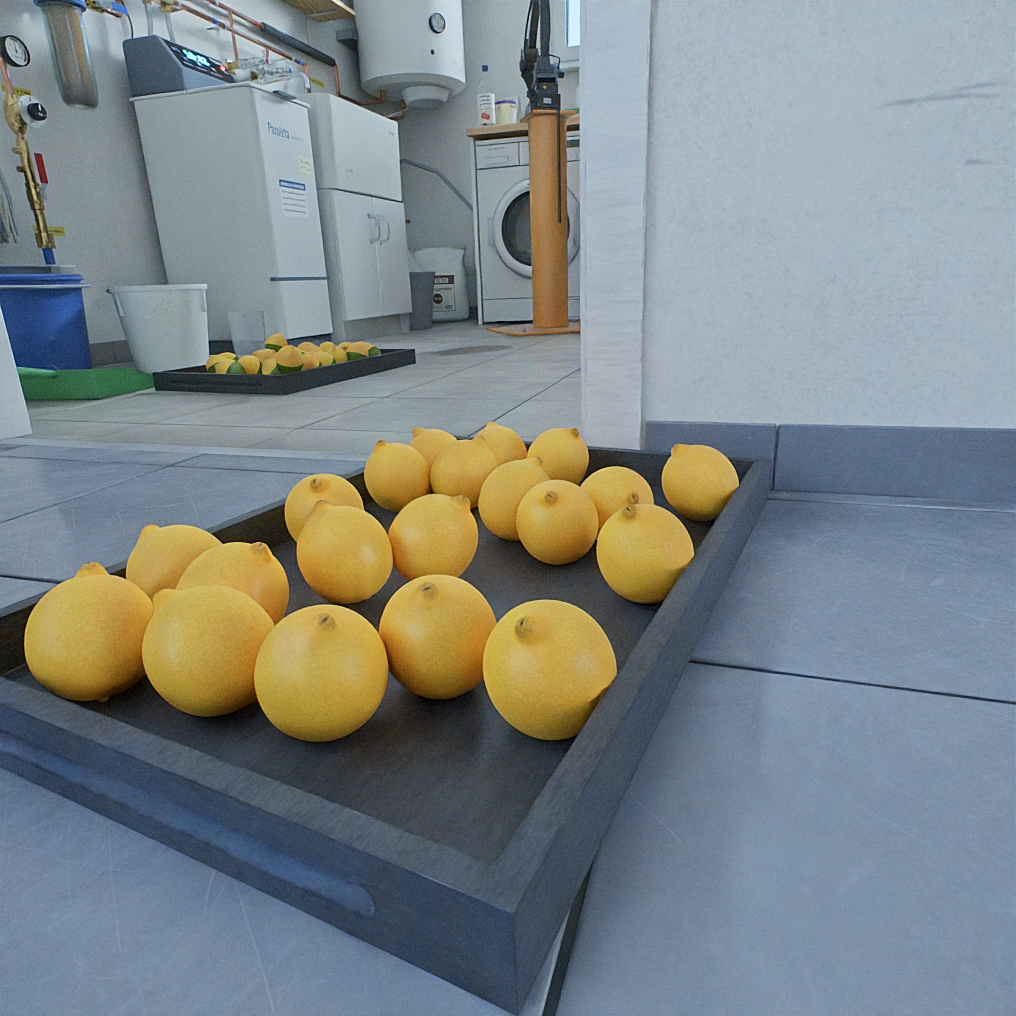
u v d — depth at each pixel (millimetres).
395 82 3384
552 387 1456
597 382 744
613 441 758
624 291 707
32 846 295
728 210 663
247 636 350
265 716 363
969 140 593
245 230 2260
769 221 655
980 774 314
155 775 278
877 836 282
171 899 266
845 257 646
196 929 253
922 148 604
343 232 2608
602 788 276
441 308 3894
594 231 698
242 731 352
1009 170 591
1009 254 608
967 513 637
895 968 230
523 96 3728
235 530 556
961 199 607
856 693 376
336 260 2606
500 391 1430
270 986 232
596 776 267
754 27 614
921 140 603
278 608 416
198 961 241
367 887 235
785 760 327
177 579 433
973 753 328
